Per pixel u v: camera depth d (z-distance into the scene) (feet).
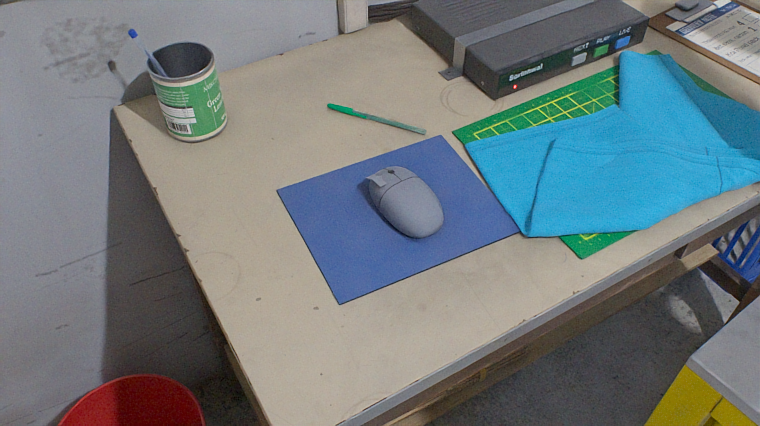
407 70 3.005
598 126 2.676
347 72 2.995
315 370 1.958
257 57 3.086
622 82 2.840
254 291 2.156
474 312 2.099
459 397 3.802
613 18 3.026
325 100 2.853
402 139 2.676
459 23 2.998
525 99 2.856
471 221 2.354
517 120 2.741
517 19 3.009
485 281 2.183
